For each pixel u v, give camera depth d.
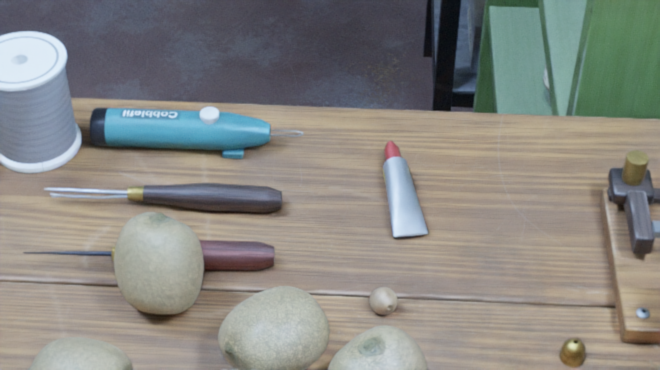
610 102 0.786
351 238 0.642
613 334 0.595
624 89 0.778
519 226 0.649
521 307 0.607
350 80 2.023
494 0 1.452
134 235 0.579
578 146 0.697
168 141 0.681
